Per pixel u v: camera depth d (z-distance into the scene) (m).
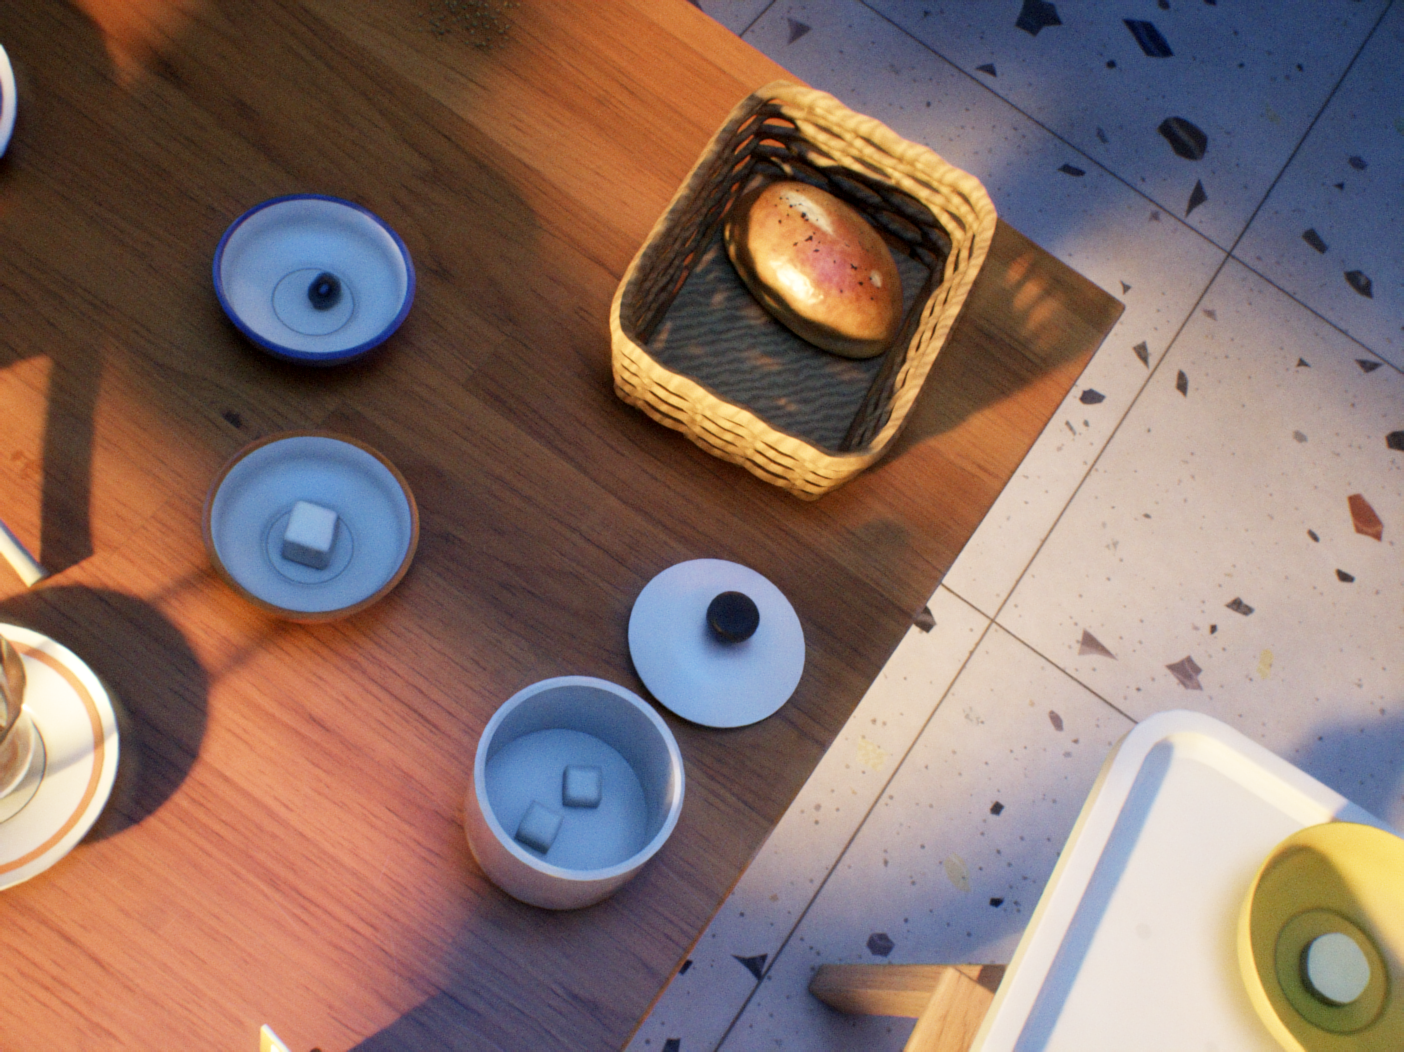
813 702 0.798
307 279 0.826
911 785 1.616
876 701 1.646
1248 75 2.148
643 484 0.828
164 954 0.683
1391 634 1.823
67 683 0.707
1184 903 0.790
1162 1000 0.767
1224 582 1.802
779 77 0.962
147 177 0.838
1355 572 1.848
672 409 0.816
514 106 0.909
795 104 0.886
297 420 0.799
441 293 0.848
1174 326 1.940
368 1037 0.688
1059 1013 0.753
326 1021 0.686
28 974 0.668
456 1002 0.701
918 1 2.069
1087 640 1.731
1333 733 1.751
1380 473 1.916
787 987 1.504
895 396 0.833
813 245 0.852
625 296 0.798
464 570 0.786
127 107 0.853
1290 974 0.781
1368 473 1.912
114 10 0.876
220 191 0.844
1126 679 1.722
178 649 0.739
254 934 0.695
